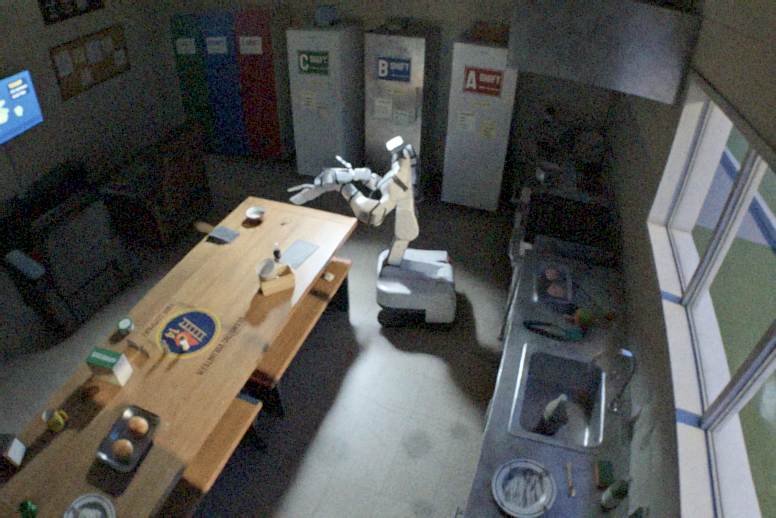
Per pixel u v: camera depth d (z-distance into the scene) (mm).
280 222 3236
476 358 3255
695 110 1803
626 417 1810
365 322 3535
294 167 5524
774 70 1034
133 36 5289
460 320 3551
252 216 3276
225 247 3009
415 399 2988
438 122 5021
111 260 3502
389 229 4498
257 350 2327
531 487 1589
